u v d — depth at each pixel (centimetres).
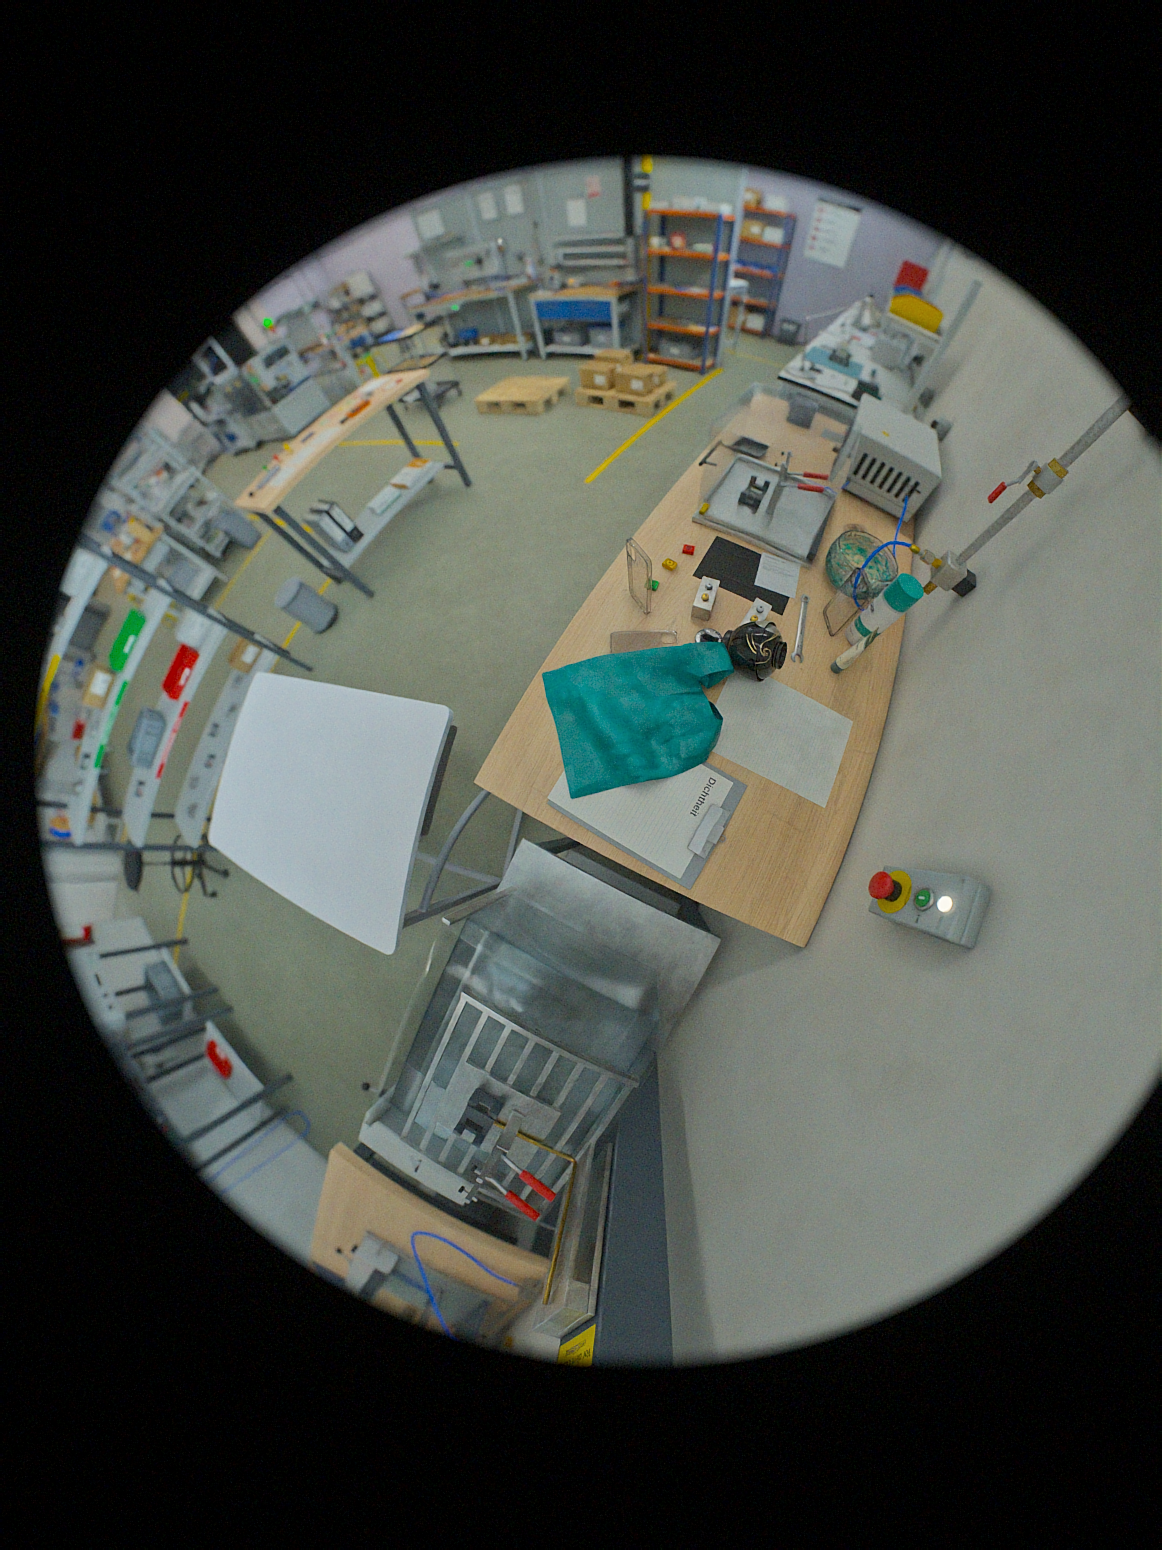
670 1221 31.5
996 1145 10.3
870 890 36.5
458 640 165.5
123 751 151.2
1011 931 21.1
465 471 180.7
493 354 262.9
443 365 263.6
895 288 88.4
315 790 67.8
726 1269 17.7
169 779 146.9
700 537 72.2
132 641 58.8
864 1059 28.8
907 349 108.7
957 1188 10.1
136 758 74.0
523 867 83.8
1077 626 22.0
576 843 136.5
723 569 70.1
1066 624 23.7
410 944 133.8
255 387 149.4
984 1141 11.4
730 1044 57.4
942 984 25.6
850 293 182.7
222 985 118.3
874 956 38.0
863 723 63.0
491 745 153.8
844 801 59.8
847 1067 30.2
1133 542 13.2
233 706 124.6
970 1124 13.4
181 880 131.2
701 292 153.8
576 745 61.1
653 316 204.3
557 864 84.1
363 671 162.5
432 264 144.4
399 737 70.7
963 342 51.8
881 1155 18.1
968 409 50.8
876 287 159.6
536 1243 42.5
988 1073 15.3
